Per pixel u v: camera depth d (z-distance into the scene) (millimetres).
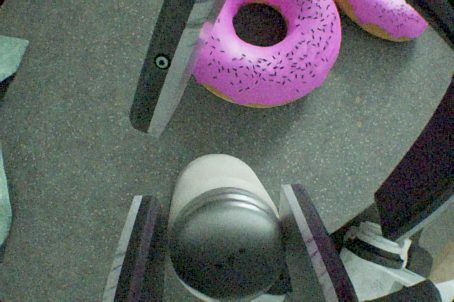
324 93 206
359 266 515
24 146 190
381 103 209
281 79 169
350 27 205
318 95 205
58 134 193
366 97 208
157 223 102
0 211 177
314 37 168
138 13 194
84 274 197
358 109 208
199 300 204
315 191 207
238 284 94
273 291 927
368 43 207
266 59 168
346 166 209
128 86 196
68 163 194
